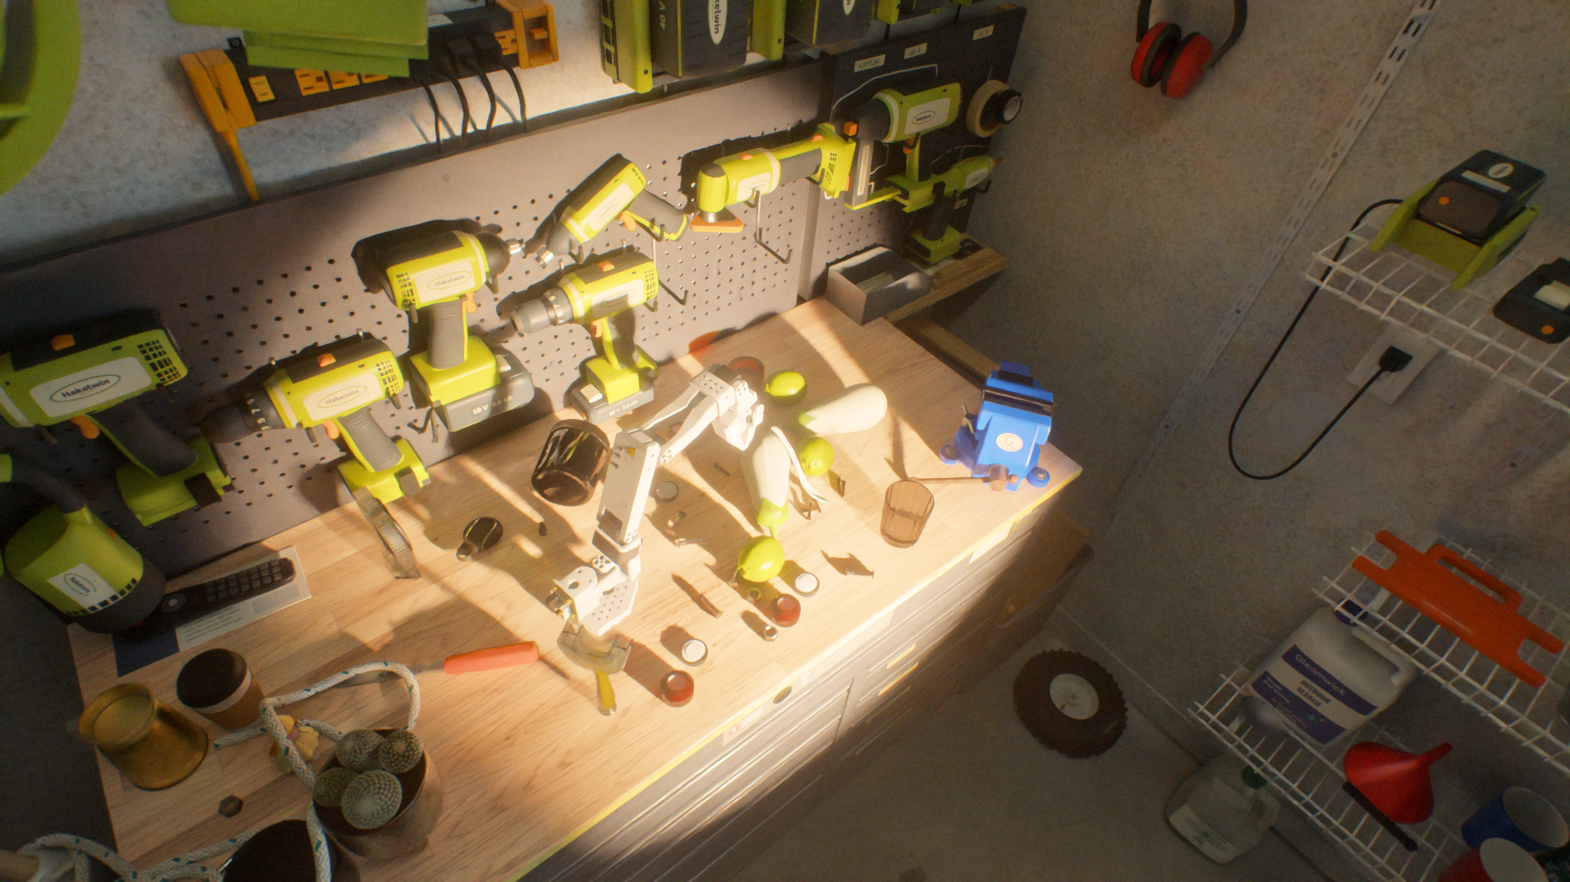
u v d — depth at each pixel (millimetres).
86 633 986
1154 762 1882
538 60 930
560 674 989
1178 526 1665
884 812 1763
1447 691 1366
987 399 1185
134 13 716
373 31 448
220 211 825
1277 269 1297
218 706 849
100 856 809
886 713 1534
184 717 878
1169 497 1652
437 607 1042
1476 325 1120
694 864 1314
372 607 1036
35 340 785
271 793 872
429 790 789
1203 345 1453
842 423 1268
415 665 971
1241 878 1716
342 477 1063
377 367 972
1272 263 1287
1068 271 1616
